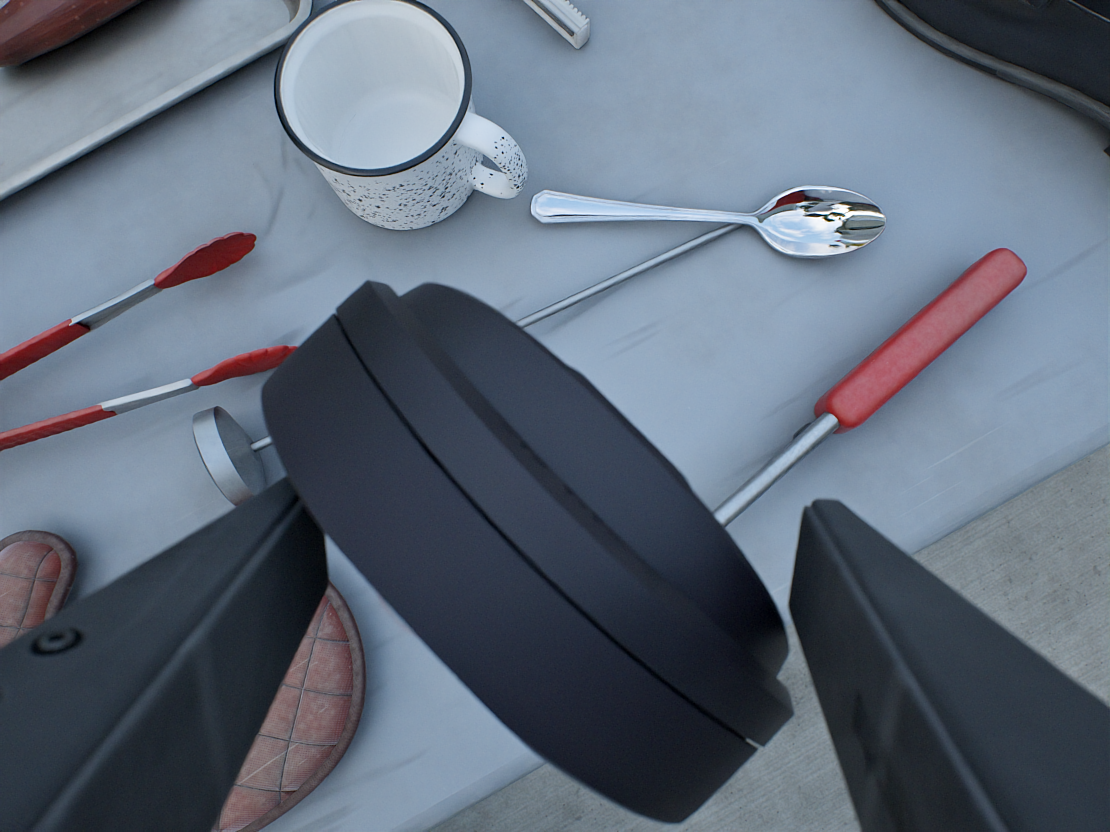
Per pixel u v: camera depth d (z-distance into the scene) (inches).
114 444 17.37
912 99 18.25
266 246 18.01
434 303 4.29
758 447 17.07
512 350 3.90
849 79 18.36
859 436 17.06
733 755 4.07
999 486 16.86
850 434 17.07
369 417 3.70
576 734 3.49
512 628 3.39
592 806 43.38
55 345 17.22
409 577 3.41
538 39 18.68
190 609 3.11
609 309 17.62
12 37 17.82
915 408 17.13
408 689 16.43
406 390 3.69
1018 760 2.49
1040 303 17.44
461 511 3.45
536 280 17.76
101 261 18.03
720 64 18.48
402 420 3.75
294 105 15.52
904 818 2.86
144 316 17.81
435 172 15.81
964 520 16.87
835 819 43.03
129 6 18.50
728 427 17.15
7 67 18.77
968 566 44.97
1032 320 17.38
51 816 2.22
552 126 18.33
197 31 18.82
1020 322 17.38
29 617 15.93
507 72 18.56
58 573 16.24
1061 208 17.76
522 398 3.74
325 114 17.18
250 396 17.47
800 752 43.60
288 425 3.90
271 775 15.21
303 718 15.35
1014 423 17.04
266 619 3.64
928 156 18.02
